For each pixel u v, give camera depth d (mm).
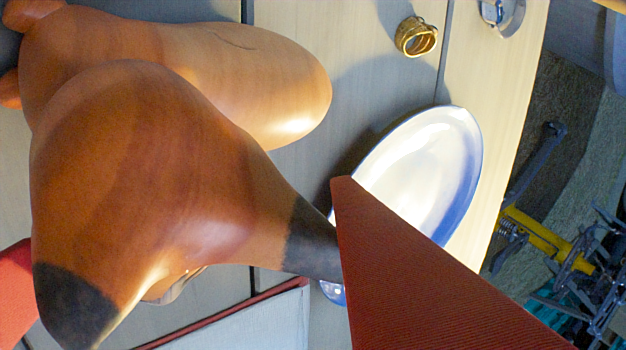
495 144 427
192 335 292
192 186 83
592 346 3025
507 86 395
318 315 376
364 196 70
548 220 3024
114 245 74
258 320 321
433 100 344
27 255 86
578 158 2858
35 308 83
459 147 368
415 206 375
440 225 407
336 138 295
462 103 362
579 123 2596
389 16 275
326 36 254
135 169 79
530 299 3703
